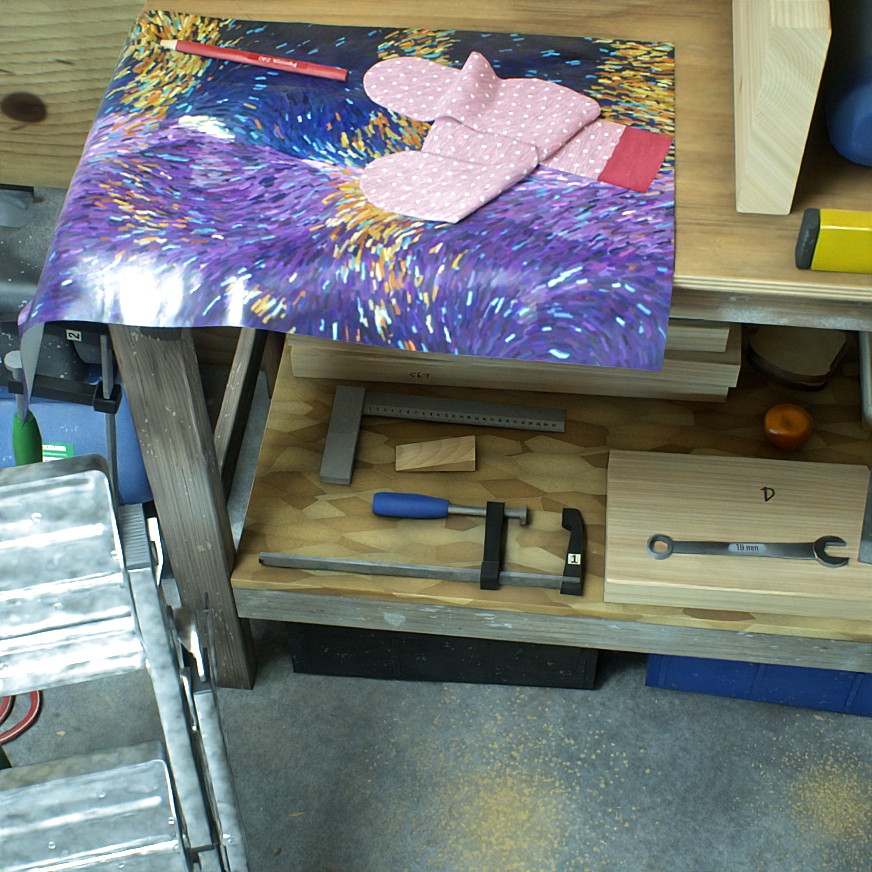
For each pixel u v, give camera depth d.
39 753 1.969
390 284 1.304
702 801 1.918
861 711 1.974
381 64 1.471
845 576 1.750
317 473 1.908
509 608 1.795
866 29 1.356
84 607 1.400
